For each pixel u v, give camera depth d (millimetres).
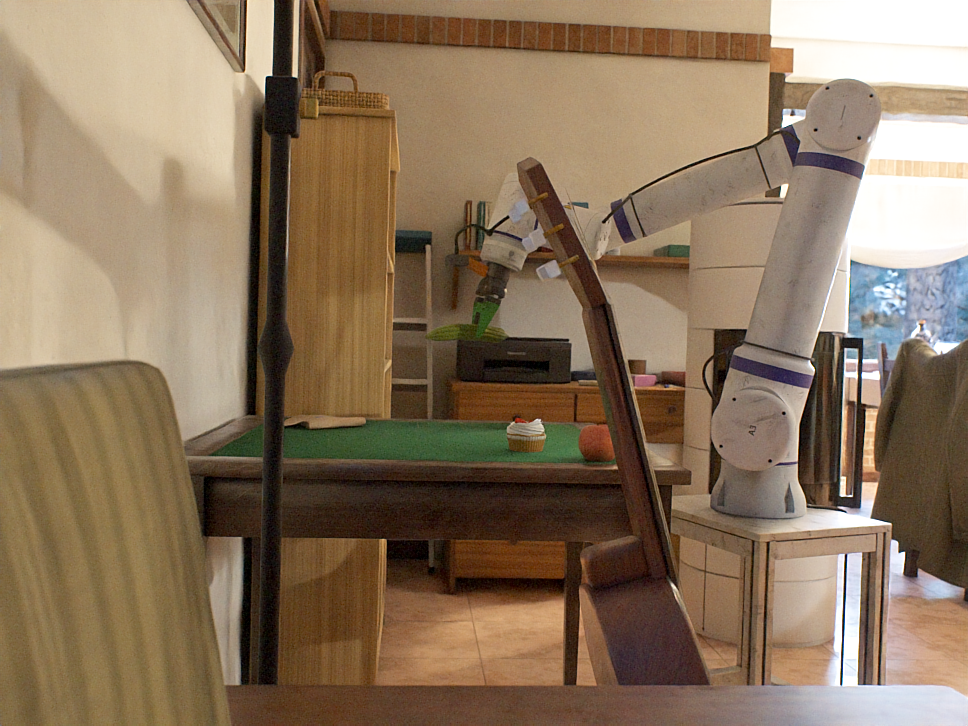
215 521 1404
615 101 3964
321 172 2264
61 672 396
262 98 2377
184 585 606
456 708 804
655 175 3984
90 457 478
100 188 1181
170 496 610
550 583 3611
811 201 1807
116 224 1248
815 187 1805
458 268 3739
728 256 2957
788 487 2008
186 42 1593
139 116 1337
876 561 1945
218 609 1996
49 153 1015
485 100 3924
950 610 3397
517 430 1591
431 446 1635
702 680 995
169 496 608
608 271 3979
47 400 449
